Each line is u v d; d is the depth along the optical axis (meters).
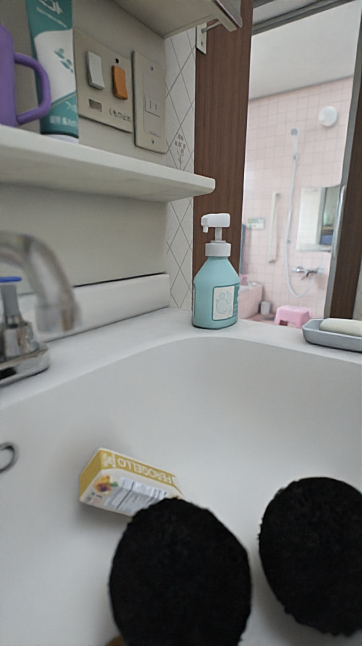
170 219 0.606
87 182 0.370
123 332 0.450
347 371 0.364
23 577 0.278
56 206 0.396
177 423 0.445
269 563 0.252
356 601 0.209
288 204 3.416
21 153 0.264
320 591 0.214
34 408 0.286
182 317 0.529
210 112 0.654
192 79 0.591
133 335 0.437
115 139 0.452
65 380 0.312
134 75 0.455
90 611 0.266
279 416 0.414
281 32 2.236
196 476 0.408
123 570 0.215
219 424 0.454
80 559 0.303
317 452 0.386
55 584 0.282
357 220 1.422
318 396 0.385
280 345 0.409
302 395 0.396
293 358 0.399
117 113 0.440
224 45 0.655
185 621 0.192
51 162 0.288
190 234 0.667
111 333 0.445
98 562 0.304
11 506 0.277
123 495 0.309
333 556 0.215
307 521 0.236
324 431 0.383
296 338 0.428
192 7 0.425
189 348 0.442
